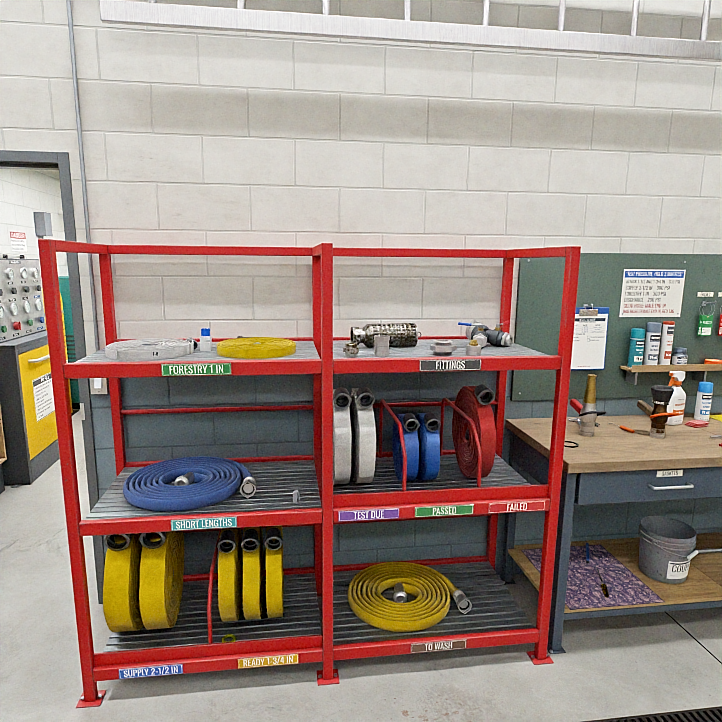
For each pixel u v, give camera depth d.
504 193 2.622
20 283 4.372
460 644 2.302
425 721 2.055
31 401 4.234
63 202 2.366
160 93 2.343
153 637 2.308
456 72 2.488
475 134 2.552
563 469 2.258
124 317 2.498
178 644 2.268
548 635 2.457
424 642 2.279
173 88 2.346
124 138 2.357
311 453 2.743
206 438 2.656
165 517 2.040
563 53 2.535
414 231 2.600
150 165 2.391
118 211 2.410
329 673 2.242
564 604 2.391
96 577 2.708
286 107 2.420
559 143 2.612
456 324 2.715
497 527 2.964
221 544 2.287
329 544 2.132
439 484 2.396
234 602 2.267
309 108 2.434
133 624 2.243
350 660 2.366
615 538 3.078
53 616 2.642
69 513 1.972
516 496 2.228
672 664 2.359
